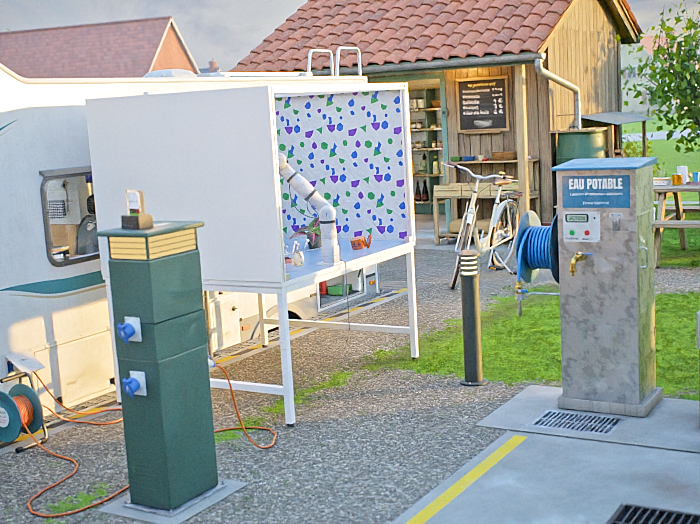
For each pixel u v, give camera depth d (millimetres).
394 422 5555
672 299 8360
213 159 5529
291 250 6656
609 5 13715
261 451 5208
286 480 4779
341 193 7013
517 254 5559
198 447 4589
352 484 4680
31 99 5932
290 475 4841
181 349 4470
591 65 13228
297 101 7075
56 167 6109
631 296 5299
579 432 5199
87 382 6366
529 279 5718
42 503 4669
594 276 5384
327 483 4710
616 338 5376
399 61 11821
